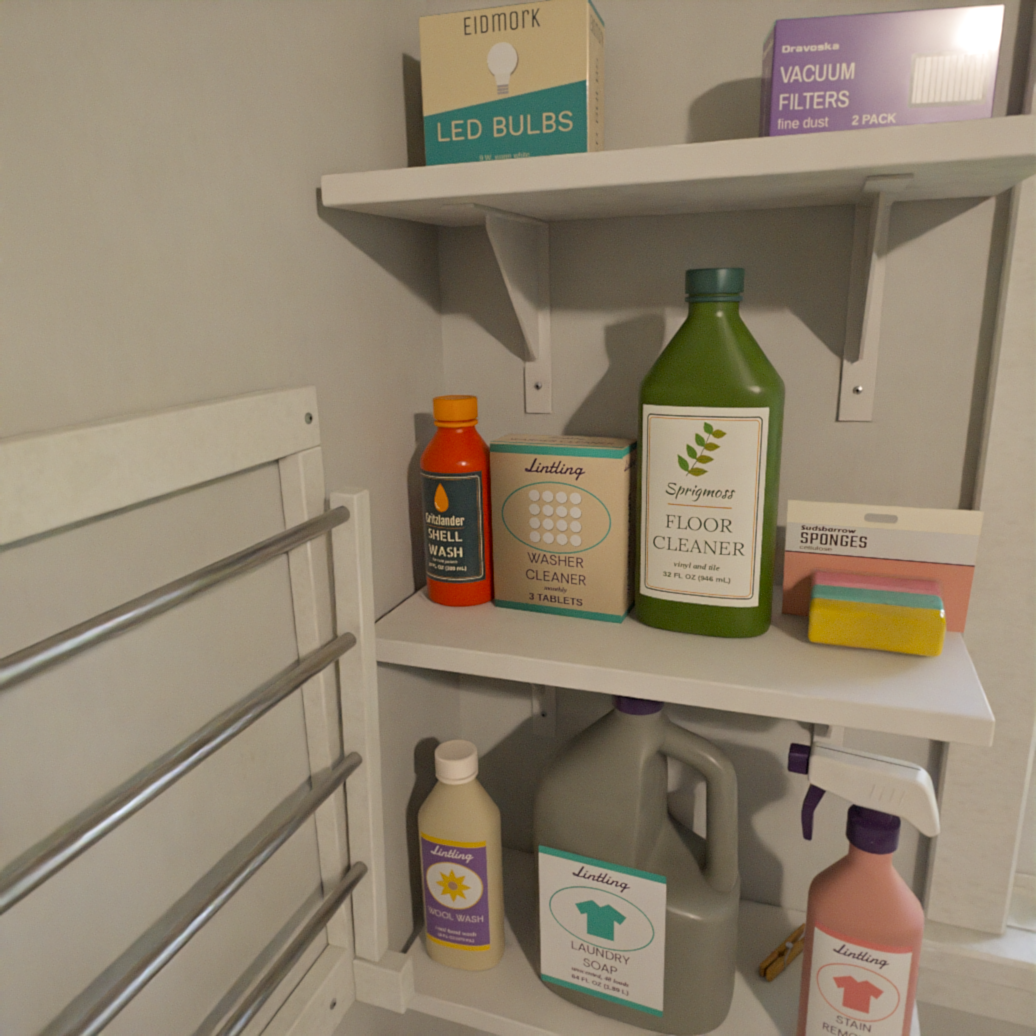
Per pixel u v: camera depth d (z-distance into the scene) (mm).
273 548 446
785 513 677
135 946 436
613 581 613
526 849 857
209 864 488
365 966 617
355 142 585
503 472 626
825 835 738
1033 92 536
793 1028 643
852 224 607
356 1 574
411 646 595
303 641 553
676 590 589
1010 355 578
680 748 612
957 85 507
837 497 660
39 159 353
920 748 689
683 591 587
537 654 570
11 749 359
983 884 682
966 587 573
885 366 624
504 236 615
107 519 400
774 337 645
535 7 566
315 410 527
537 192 487
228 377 475
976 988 712
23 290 350
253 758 521
